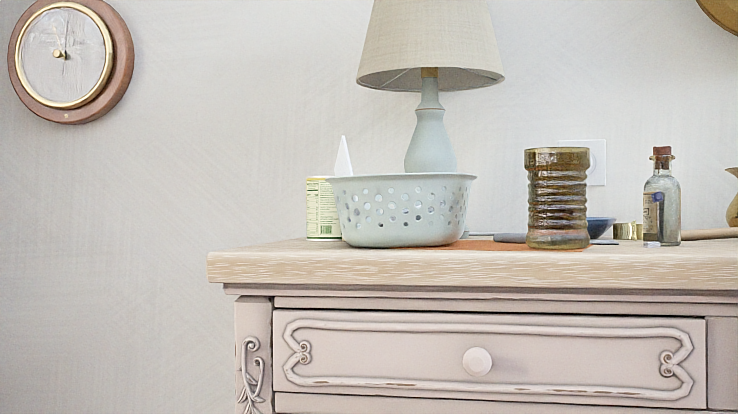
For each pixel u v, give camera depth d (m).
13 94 1.529
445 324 0.847
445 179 0.899
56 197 1.512
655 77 1.297
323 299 0.886
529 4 1.336
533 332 0.828
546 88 1.332
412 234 0.900
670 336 0.804
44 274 1.518
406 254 0.838
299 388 0.883
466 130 1.358
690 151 1.287
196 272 1.457
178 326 1.465
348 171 0.951
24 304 1.527
